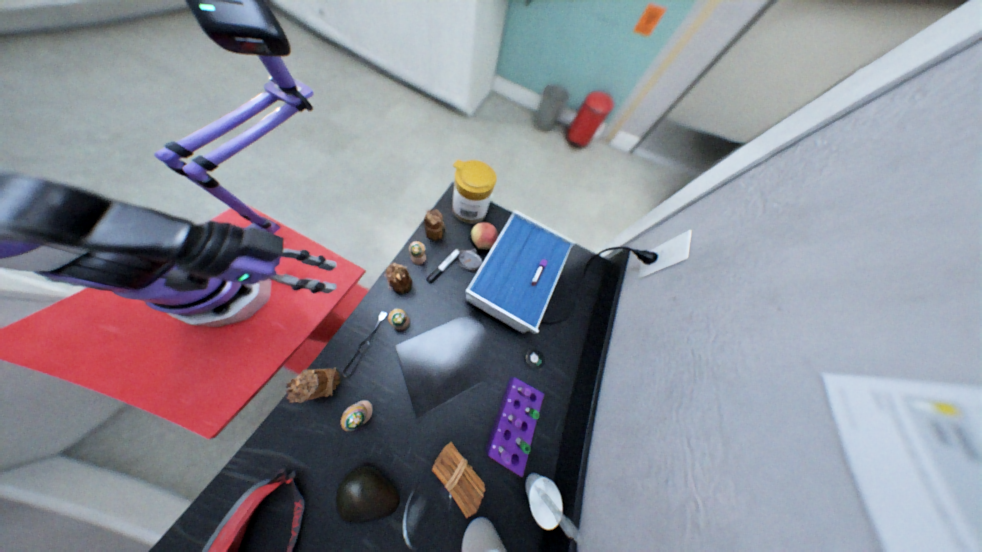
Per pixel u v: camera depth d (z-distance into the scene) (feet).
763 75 6.393
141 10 7.134
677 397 1.270
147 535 3.262
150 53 6.738
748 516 0.932
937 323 0.833
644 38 6.215
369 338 1.955
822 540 0.818
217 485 1.579
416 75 7.262
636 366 1.592
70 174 5.274
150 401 1.798
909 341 0.845
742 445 1.000
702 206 1.798
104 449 3.830
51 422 3.530
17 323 1.919
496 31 6.848
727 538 0.957
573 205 6.889
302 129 6.581
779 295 1.120
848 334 0.926
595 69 6.958
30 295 2.833
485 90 8.008
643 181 7.688
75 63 6.273
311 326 2.073
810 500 0.850
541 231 2.189
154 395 1.811
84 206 0.816
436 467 1.597
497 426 1.753
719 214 1.622
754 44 6.118
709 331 1.284
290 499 1.579
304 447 1.669
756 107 6.799
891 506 0.763
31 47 6.253
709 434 1.095
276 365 1.934
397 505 1.570
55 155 5.386
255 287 2.005
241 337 1.984
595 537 1.380
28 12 6.342
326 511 1.575
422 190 6.350
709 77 6.658
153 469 3.777
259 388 1.872
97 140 5.622
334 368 1.861
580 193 7.121
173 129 5.987
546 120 7.679
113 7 6.884
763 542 0.893
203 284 1.174
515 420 1.643
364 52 7.491
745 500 0.948
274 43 1.310
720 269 1.406
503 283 1.923
